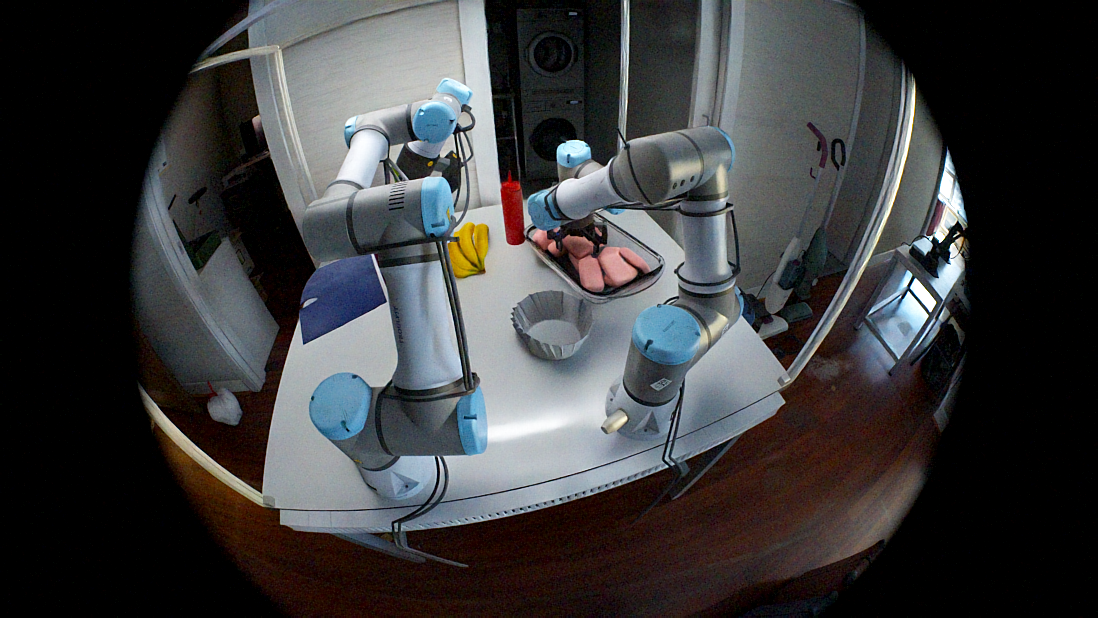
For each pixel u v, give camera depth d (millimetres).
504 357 647
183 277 936
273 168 2396
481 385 599
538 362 636
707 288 442
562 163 597
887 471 920
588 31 2443
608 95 2446
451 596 843
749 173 1314
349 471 455
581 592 868
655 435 493
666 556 944
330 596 732
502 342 676
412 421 339
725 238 425
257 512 930
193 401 1200
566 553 991
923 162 1526
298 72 687
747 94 1059
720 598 764
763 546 888
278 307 2034
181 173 1693
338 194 331
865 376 1396
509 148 3437
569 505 1139
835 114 1158
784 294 1556
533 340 597
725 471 1177
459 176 496
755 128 1167
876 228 318
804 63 969
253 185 2641
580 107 2935
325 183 952
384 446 339
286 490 404
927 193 1838
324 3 571
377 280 838
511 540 1033
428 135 437
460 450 349
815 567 724
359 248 329
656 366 406
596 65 2503
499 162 3289
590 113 2934
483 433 379
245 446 1188
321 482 431
